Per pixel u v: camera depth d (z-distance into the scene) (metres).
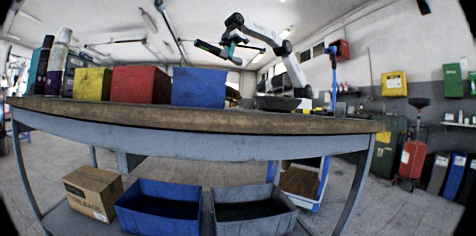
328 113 0.532
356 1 1.896
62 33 0.182
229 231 0.494
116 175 0.614
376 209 0.765
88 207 0.395
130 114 0.205
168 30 4.339
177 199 0.749
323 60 3.536
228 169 1.917
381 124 0.330
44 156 0.779
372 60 2.001
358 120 0.296
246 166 2.068
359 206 0.899
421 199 0.514
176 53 6.779
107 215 0.428
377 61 1.883
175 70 0.260
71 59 0.414
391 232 0.426
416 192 0.668
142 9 2.909
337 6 2.315
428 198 0.441
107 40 4.311
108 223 0.420
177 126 0.222
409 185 0.868
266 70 8.238
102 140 0.224
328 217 0.870
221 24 4.054
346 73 2.749
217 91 0.279
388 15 1.367
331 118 0.275
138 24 3.654
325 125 0.275
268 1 2.778
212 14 3.503
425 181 0.734
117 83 0.239
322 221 0.838
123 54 6.300
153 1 2.671
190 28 4.299
